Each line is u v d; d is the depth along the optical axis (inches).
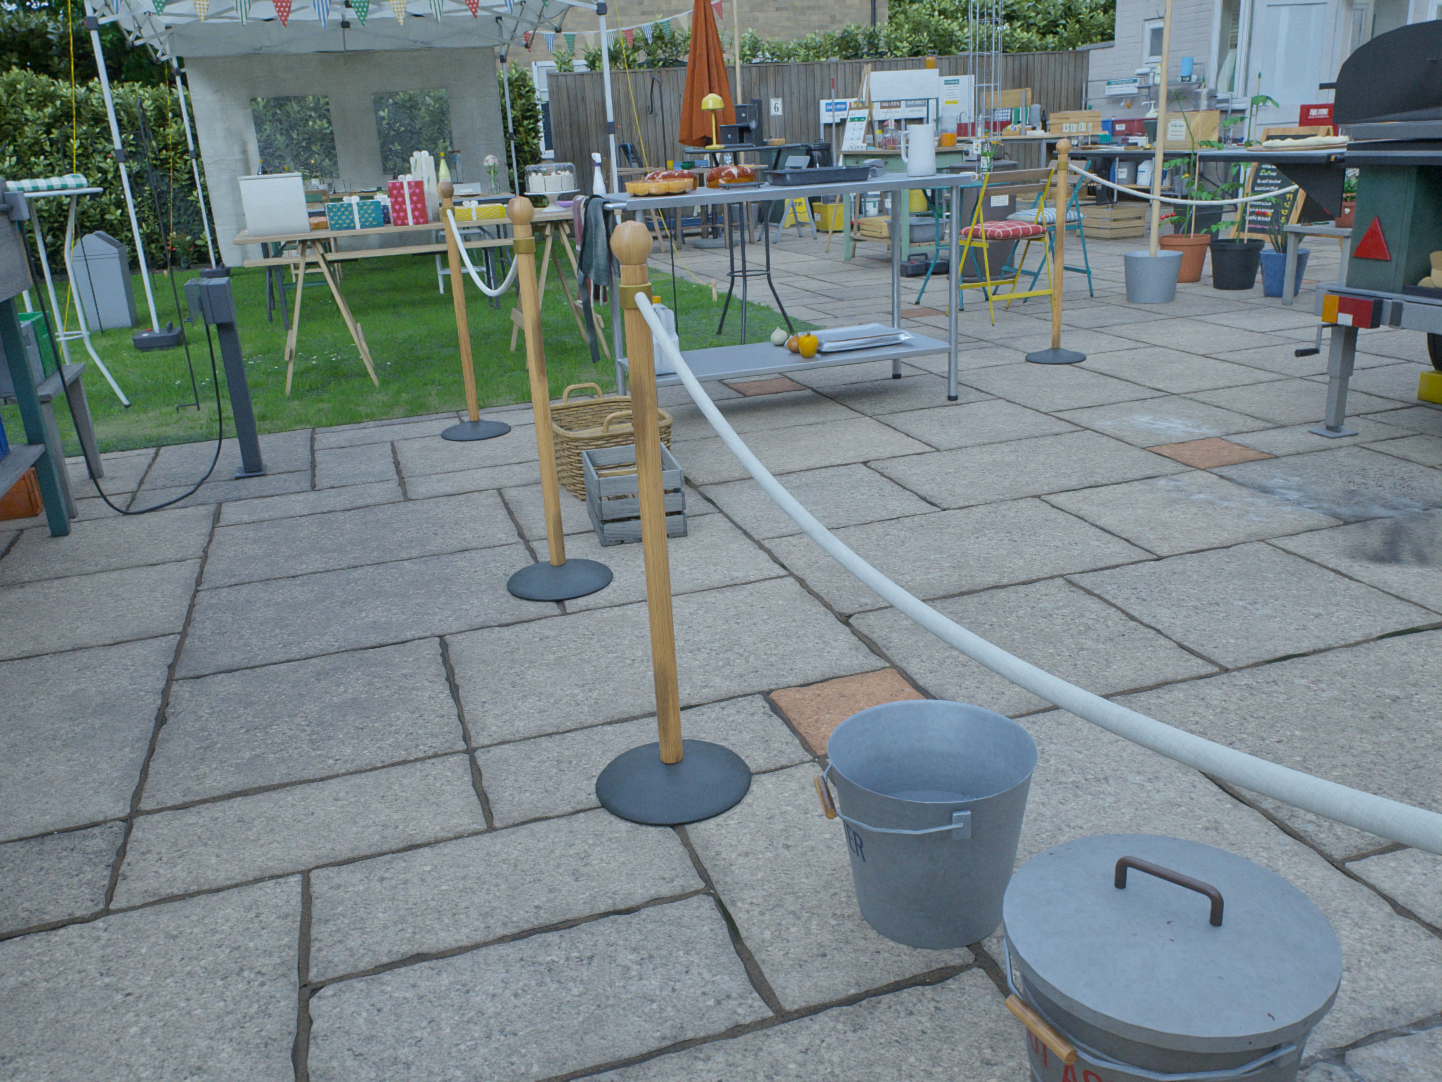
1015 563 120.33
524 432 186.20
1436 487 135.69
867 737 70.42
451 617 115.06
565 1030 60.92
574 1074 58.17
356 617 116.40
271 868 76.18
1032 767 63.34
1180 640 100.89
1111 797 78.62
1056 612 108.06
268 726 95.18
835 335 193.01
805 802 80.08
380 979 65.45
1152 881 49.40
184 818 82.62
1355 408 171.62
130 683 104.62
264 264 302.68
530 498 151.71
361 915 70.99
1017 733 67.40
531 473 163.11
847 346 187.14
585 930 68.49
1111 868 50.55
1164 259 267.30
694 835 77.11
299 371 249.24
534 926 69.23
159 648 111.82
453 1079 58.16
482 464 169.17
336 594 122.72
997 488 144.75
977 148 280.85
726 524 137.44
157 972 67.02
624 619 112.12
